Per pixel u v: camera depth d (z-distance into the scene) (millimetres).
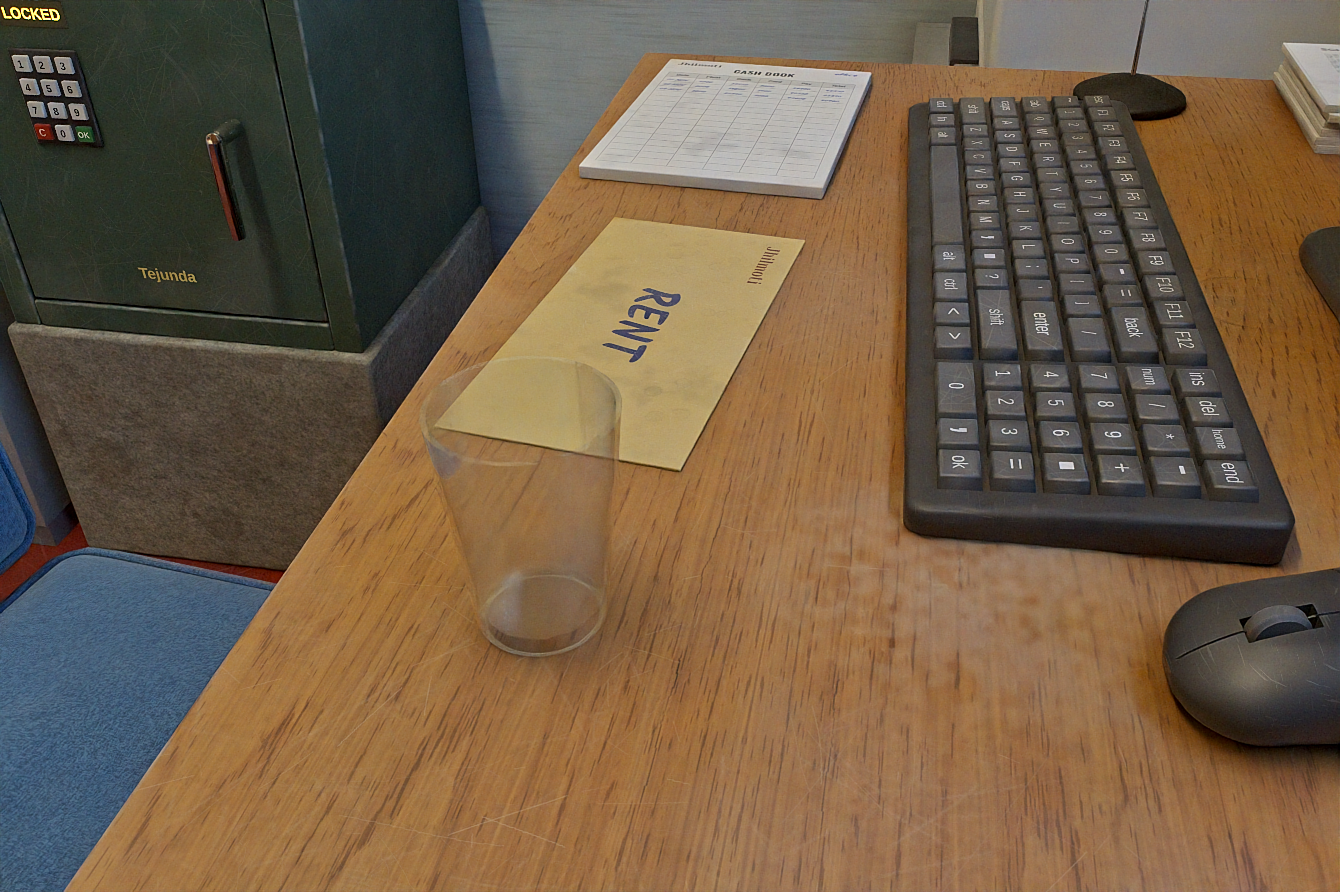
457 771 367
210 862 342
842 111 803
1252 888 330
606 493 479
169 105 1249
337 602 430
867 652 405
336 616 424
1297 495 471
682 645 410
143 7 1193
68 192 1334
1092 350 519
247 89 1222
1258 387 535
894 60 1504
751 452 501
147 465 1530
